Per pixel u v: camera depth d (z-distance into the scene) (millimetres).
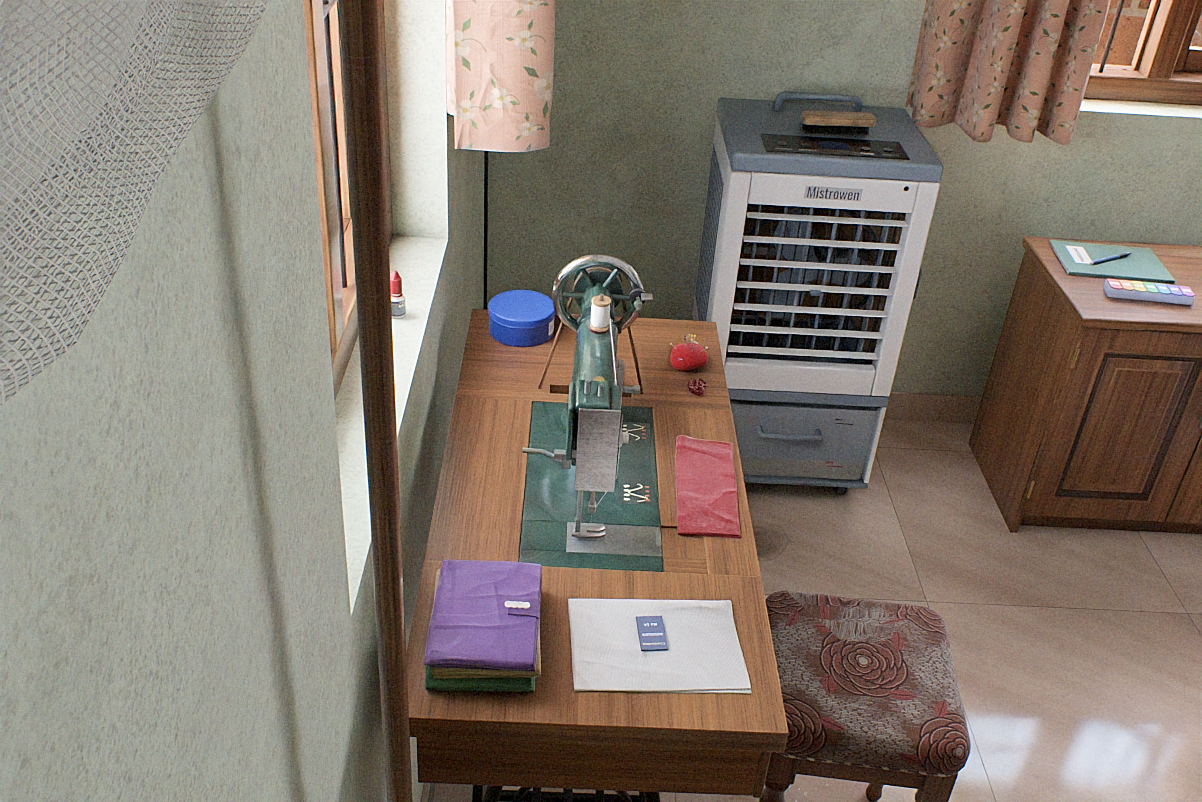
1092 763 2217
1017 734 2266
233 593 729
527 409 1750
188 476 628
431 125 1812
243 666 762
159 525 585
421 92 1783
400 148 1833
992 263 2942
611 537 1509
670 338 1960
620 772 1317
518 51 1532
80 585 491
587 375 1457
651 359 1898
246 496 748
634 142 2764
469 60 1542
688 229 2890
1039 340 2687
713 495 1596
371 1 670
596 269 1686
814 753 1657
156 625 589
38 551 449
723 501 1585
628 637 1355
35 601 449
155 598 585
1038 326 2697
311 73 1284
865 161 2353
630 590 1426
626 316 1665
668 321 2010
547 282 2971
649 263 2941
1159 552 2775
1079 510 2739
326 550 1023
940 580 2639
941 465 3024
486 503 1552
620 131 2749
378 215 743
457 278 2128
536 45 1535
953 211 2863
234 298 698
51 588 462
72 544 480
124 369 528
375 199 736
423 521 1775
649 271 2954
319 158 1339
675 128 2745
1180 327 2445
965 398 3156
